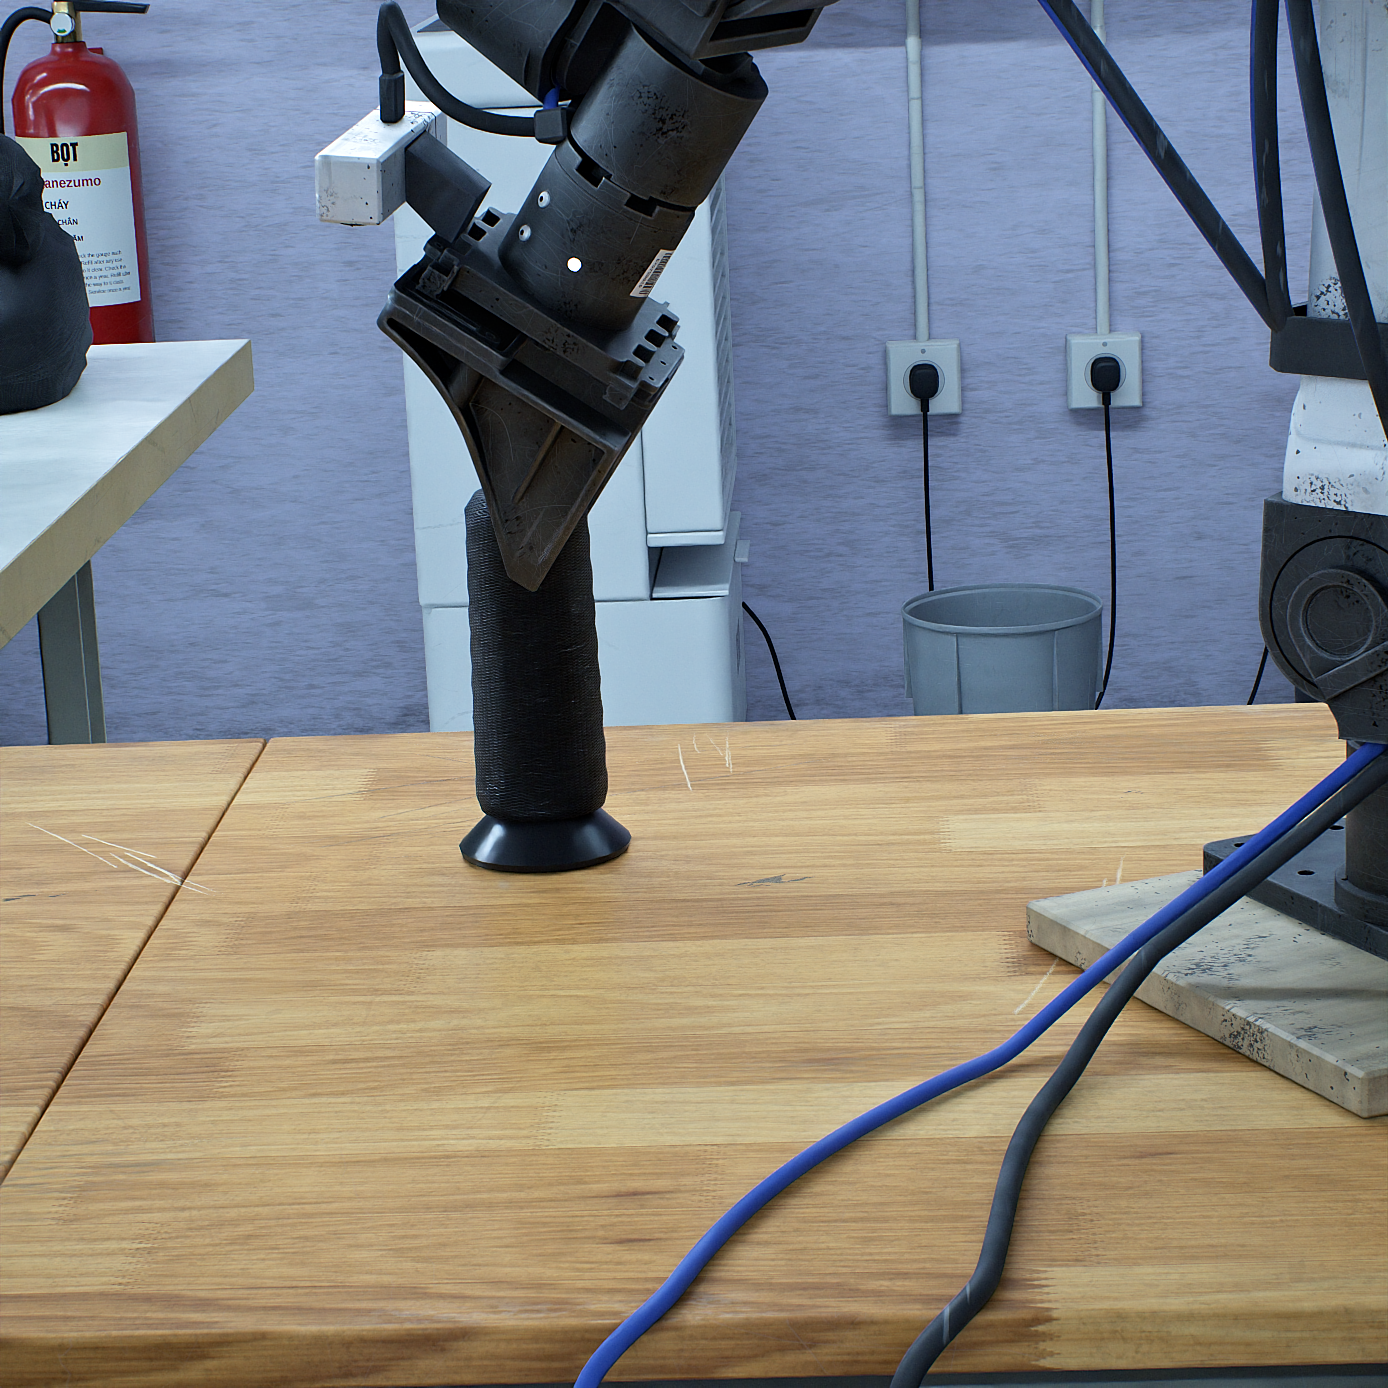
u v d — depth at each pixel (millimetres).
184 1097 1156
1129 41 4288
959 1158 1075
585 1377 954
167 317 4418
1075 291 4365
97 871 1408
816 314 4385
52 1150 1115
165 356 2732
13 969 1293
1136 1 4276
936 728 1561
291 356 4424
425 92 1321
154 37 4334
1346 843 1210
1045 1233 1017
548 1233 1033
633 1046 1184
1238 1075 1132
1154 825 1403
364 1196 1067
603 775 1394
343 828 1451
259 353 4425
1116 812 1423
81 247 4230
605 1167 1081
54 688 2502
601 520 3908
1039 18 4286
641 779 1502
